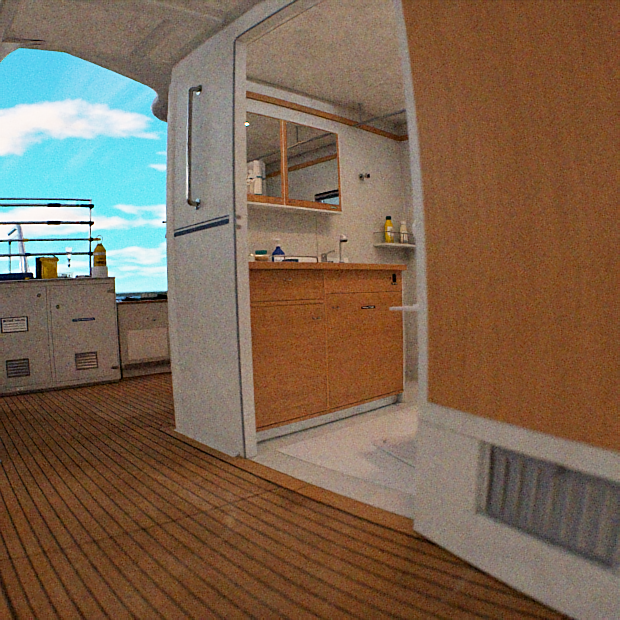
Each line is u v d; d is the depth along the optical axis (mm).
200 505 1574
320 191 2921
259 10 1811
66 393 3434
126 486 1715
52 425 2525
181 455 2106
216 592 1045
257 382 2234
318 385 2493
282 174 2724
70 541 1240
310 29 2123
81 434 2380
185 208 2319
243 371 2048
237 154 1992
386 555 1209
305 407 2437
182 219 2346
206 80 2139
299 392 2408
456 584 1025
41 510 1427
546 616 822
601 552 951
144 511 1503
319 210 2923
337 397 2589
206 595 1029
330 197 2979
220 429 2206
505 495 1174
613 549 735
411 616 917
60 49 1978
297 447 2207
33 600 904
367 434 2366
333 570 1149
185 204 2318
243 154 2012
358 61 2511
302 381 2419
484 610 897
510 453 1018
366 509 1518
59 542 1224
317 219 3099
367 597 1012
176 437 2382
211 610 966
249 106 2710
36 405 3002
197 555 1229
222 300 2112
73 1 1588
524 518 968
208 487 1739
